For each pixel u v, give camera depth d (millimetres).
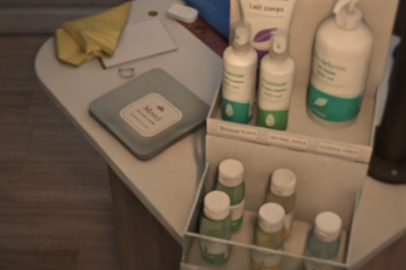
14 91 2788
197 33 1380
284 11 924
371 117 995
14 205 2390
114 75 1294
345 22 882
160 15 1422
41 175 2485
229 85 928
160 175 1128
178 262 1431
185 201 1092
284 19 931
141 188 1109
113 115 1214
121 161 1148
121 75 1286
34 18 2983
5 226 2327
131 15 1421
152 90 1260
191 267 957
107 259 2244
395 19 1112
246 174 1001
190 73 1299
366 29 903
